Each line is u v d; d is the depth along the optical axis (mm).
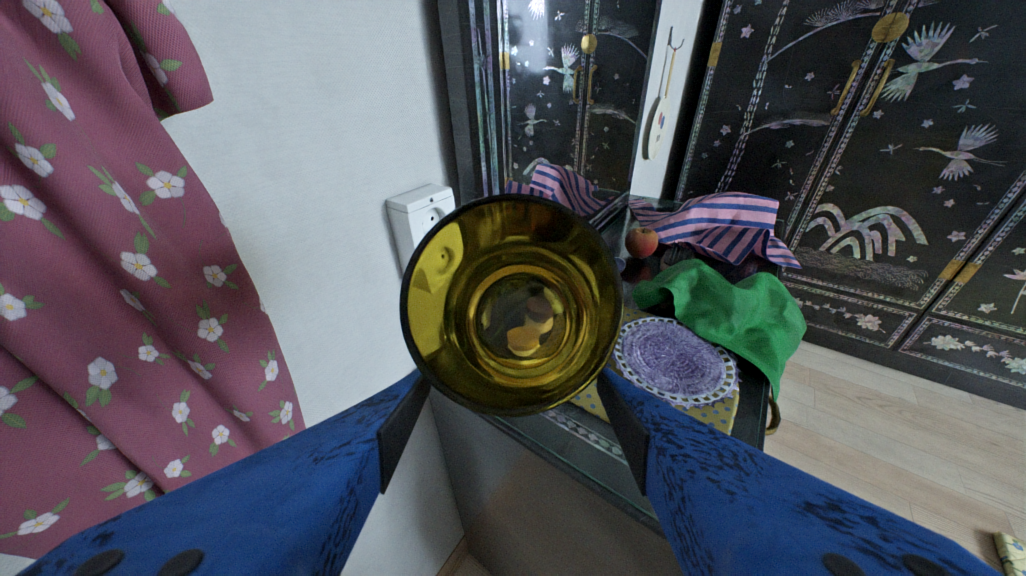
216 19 233
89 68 164
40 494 199
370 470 81
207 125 245
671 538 73
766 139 1225
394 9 328
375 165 361
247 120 263
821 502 60
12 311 162
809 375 1345
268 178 285
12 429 182
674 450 77
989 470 1030
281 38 265
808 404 1236
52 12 149
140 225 190
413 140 390
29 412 187
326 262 349
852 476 1025
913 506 955
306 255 330
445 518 754
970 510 944
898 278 1193
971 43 895
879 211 1142
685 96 1377
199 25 227
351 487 72
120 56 171
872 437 1126
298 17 269
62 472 205
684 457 74
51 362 175
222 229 244
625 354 495
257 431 281
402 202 372
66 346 180
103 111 179
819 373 1352
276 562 50
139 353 224
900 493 983
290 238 314
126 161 193
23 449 187
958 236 1066
